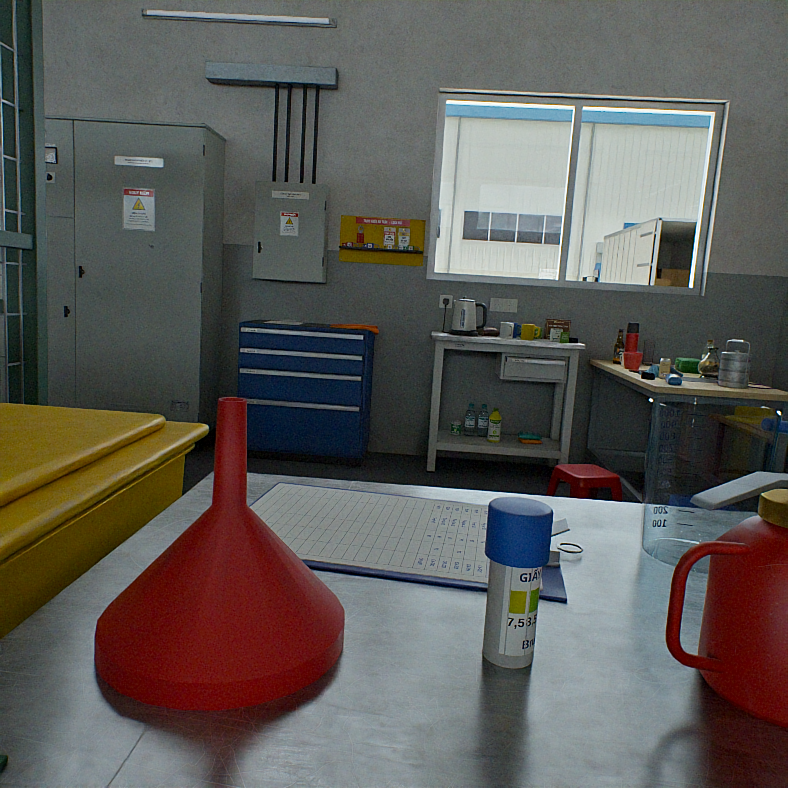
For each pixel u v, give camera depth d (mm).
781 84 4198
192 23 4358
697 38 4191
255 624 399
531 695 411
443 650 456
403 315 4531
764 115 4227
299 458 4274
